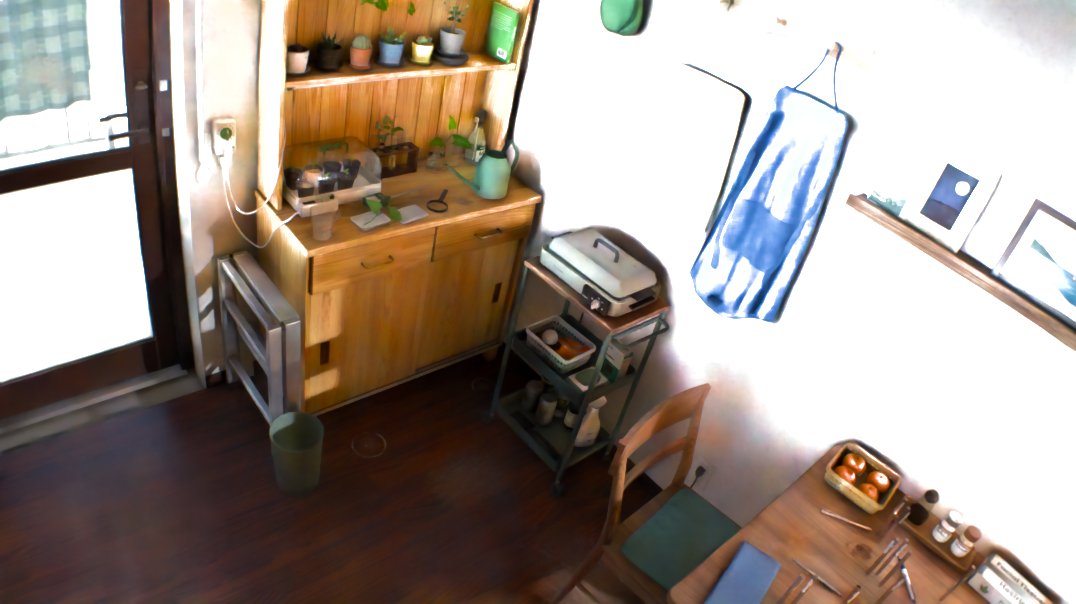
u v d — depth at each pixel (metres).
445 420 2.613
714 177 1.912
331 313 2.169
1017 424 1.478
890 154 1.571
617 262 2.110
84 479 2.034
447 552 2.147
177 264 2.257
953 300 1.540
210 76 1.854
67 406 2.240
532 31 2.365
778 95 1.706
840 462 1.788
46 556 1.787
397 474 2.358
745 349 2.048
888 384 1.722
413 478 2.359
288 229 2.005
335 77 1.950
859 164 1.638
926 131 1.489
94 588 1.757
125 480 2.075
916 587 1.481
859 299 1.731
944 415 1.620
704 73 1.856
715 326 2.112
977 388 1.540
